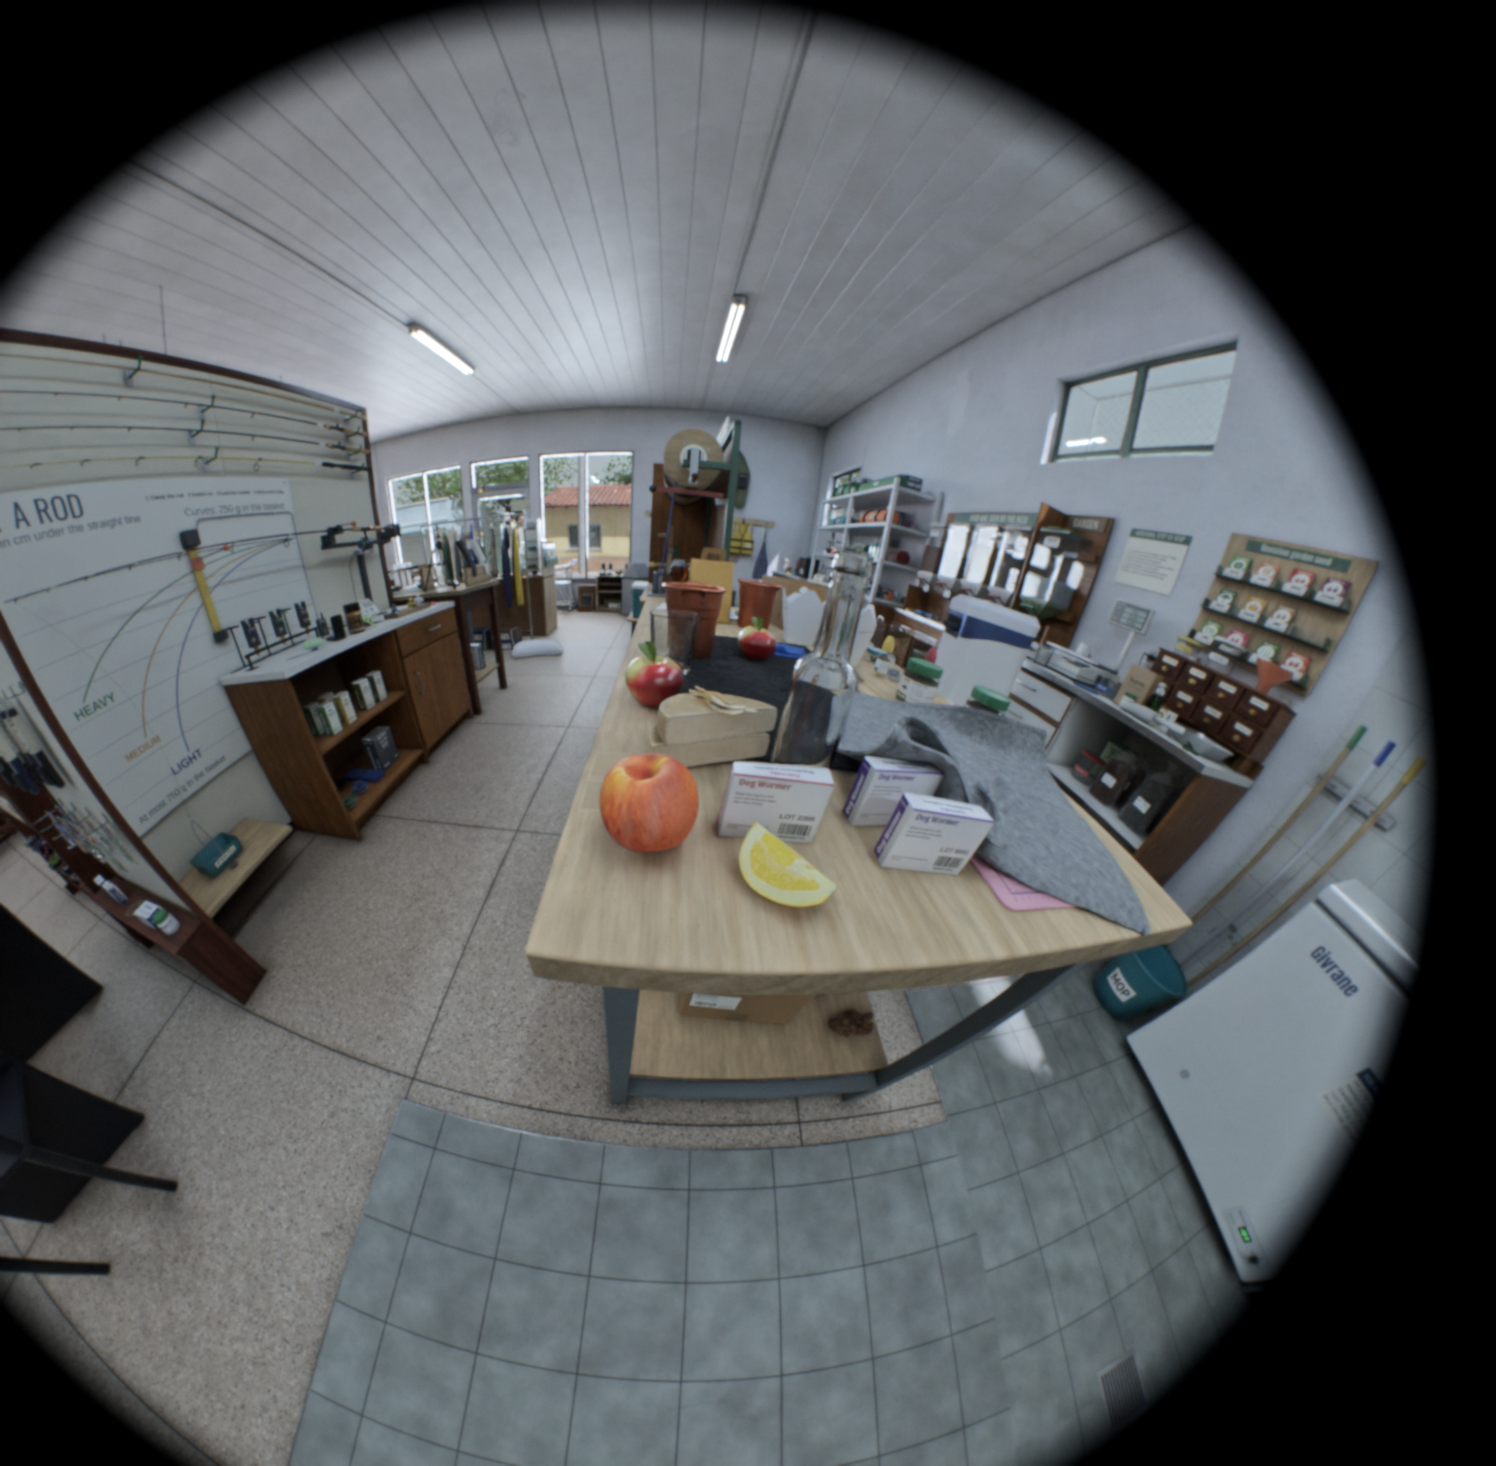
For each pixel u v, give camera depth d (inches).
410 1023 34.28
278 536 39.36
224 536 33.63
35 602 12.86
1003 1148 20.86
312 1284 12.59
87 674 20.24
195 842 37.32
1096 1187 13.96
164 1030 25.37
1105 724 40.94
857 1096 26.68
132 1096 18.13
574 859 10.85
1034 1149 19.62
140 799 28.58
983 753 17.59
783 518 198.39
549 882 10.11
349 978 37.34
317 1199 18.36
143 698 27.81
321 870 50.75
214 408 24.01
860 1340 11.30
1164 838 26.67
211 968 27.70
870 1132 25.67
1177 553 25.30
